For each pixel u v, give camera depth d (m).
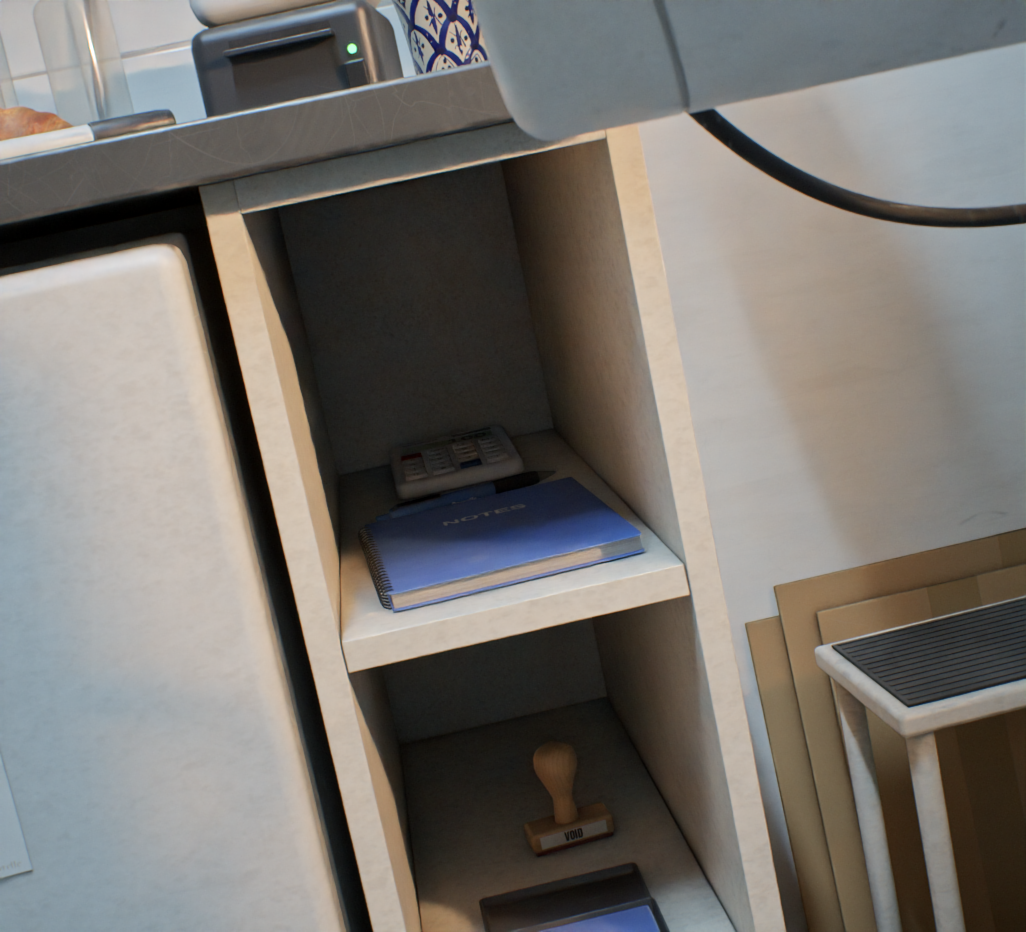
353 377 1.389
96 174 0.776
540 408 1.411
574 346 1.152
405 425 1.401
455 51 1.201
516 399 1.407
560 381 1.287
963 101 1.435
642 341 0.865
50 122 0.929
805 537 1.486
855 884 1.499
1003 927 1.504
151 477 0.808
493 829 1.217
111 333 0.794
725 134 0.544
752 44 0.349
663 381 0.864
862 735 1.377
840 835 1.495
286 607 0.976
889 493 1.488
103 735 0.827
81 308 0.790
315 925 0.856
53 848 0.834
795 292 1.447
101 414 0.800
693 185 1.422
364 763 0.881
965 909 1.500
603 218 0.904
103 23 1.337
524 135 0.834
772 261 1.440
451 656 1.439
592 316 1.030
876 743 1.487
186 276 0.814
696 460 0.873
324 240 1.367
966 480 1.494
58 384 0.795
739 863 0.924
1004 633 1.313
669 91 0.364
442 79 0.786
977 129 1.441
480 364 1.399
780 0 0.337
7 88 1.337
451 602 0.903
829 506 1.484
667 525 0.916
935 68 1.428
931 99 1.432
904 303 1.460
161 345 0.797
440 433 1.405
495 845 1.187
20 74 1.337
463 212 1.376
